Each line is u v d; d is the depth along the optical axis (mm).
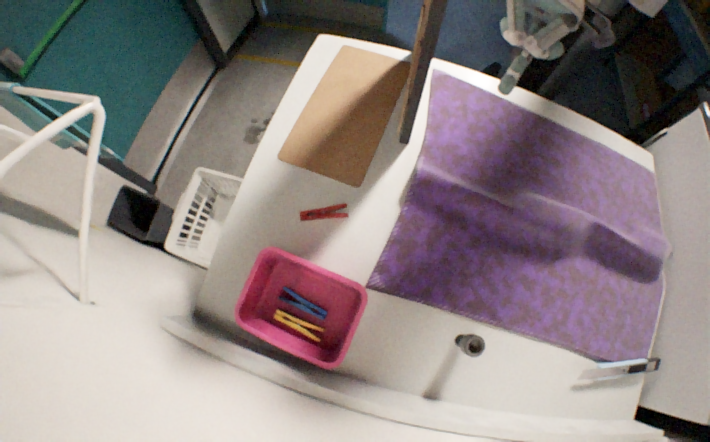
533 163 465
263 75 1612
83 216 231
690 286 337
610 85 1658
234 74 1622
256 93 1575
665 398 303
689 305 327
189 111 1537
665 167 459
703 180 343
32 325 148
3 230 272
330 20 1726
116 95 987
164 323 322
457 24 1749
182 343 309
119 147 1108
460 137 476
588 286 407
